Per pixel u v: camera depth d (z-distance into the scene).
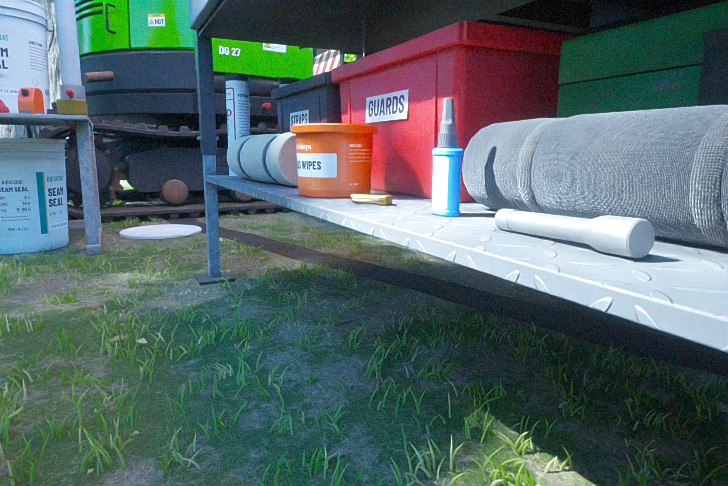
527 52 0.602
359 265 1.479
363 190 0.674
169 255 1.563
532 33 0.581
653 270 0.266
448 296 1.168
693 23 0.424
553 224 0.339
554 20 1.577
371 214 0.494
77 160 2.047
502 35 0.564
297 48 2.644
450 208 0.476
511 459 0.528
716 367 0.789
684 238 0.333
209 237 1.278
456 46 0.567
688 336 0.203
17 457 0.520
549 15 1.565
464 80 0.573
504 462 0.532
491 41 0.559
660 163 0.322
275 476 0.504
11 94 1.576
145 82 2.405
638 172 0.335
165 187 2.455
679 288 0.231
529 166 0.433
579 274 0.256
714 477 0.519
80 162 1.574
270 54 2.559
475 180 0.511
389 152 0.731
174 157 2.470
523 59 0.602
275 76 2.595
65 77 1.716
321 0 0.895
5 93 1.565
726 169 0.285
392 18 1.013
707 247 0.331
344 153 0.646
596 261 0.287
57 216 1.700
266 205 2.665
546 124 0.440
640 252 0.287
